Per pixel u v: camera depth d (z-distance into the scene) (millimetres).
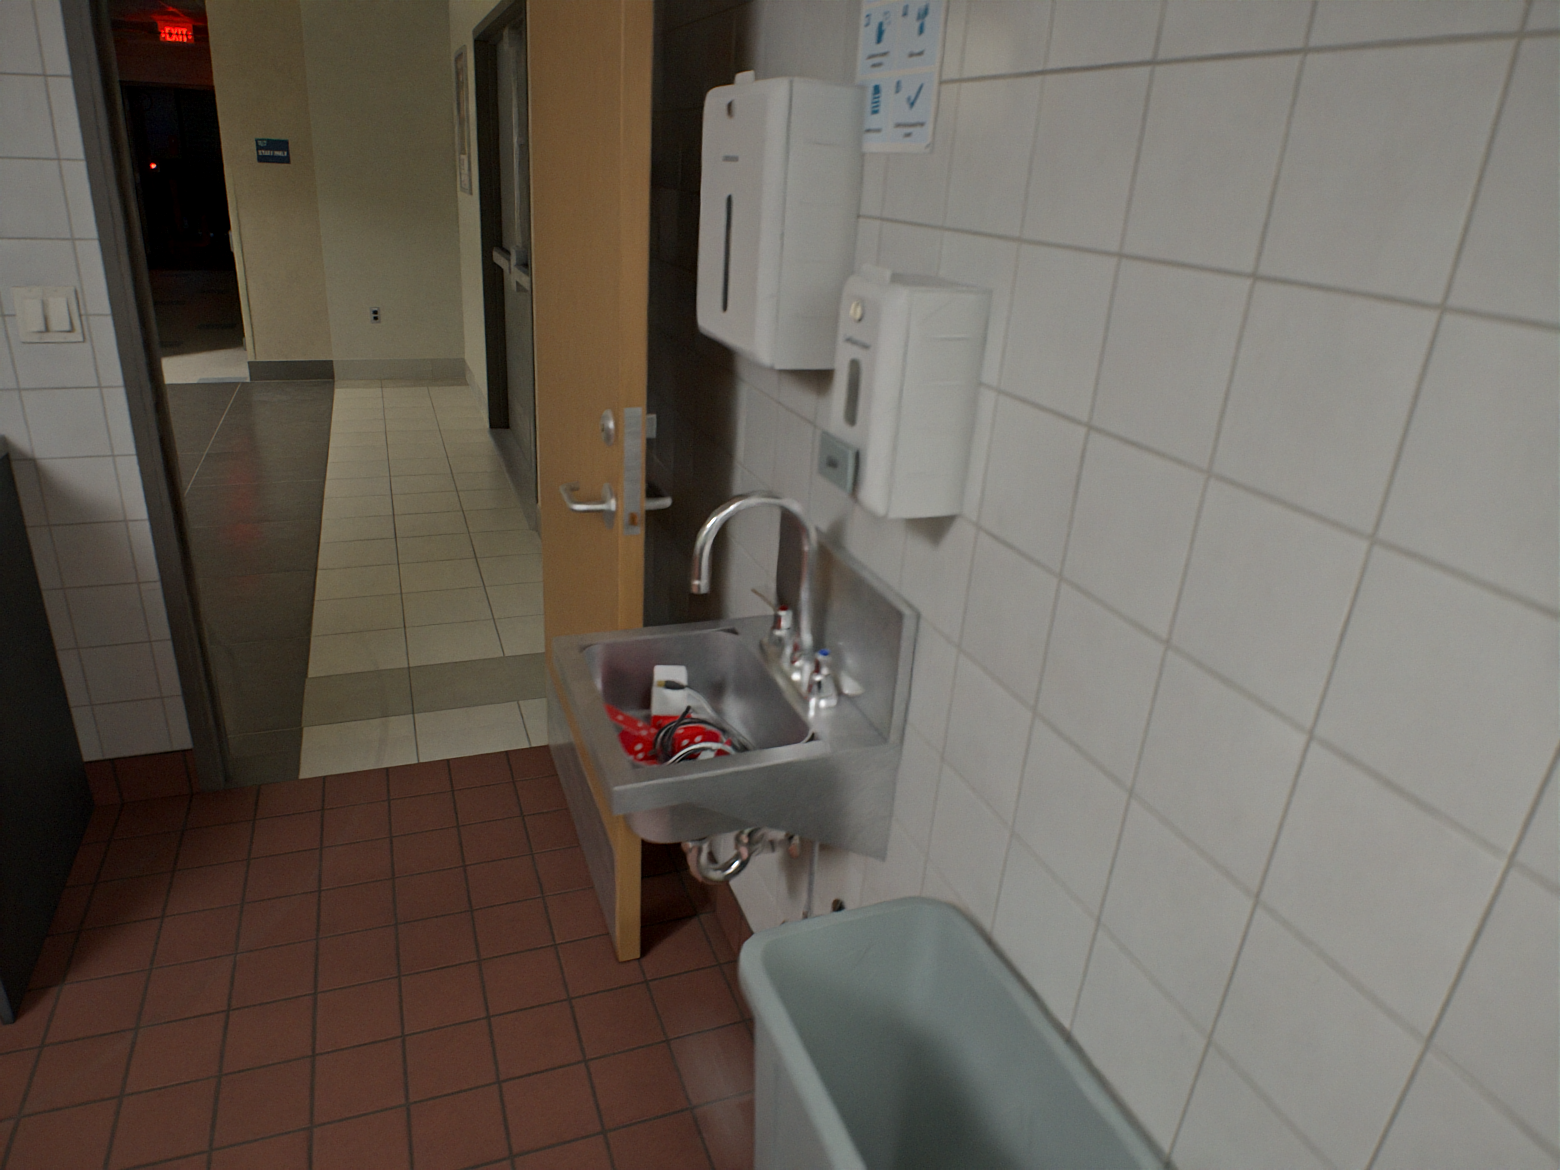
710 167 1434
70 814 2221
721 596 1987
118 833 2319
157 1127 1628
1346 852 690
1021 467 1013
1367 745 667
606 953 2081
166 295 10190
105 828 2332
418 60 6375
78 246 1960
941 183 1103
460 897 2208
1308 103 664
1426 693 624
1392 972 662
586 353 1801
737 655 1576
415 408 6313
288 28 6048
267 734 2758
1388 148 613
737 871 1549
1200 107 751
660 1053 1853
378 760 2679
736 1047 1877
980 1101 1103
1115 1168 893
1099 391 891
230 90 6063
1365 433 649
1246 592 755
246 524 4245
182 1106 1670
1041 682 1013
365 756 2692
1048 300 947
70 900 2102
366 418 6011
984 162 1023
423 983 1969
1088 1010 984
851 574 1357
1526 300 546
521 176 4699
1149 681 864
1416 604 626
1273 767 745
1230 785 786
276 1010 1878
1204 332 771
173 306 9550
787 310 1311
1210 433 775
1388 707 650
